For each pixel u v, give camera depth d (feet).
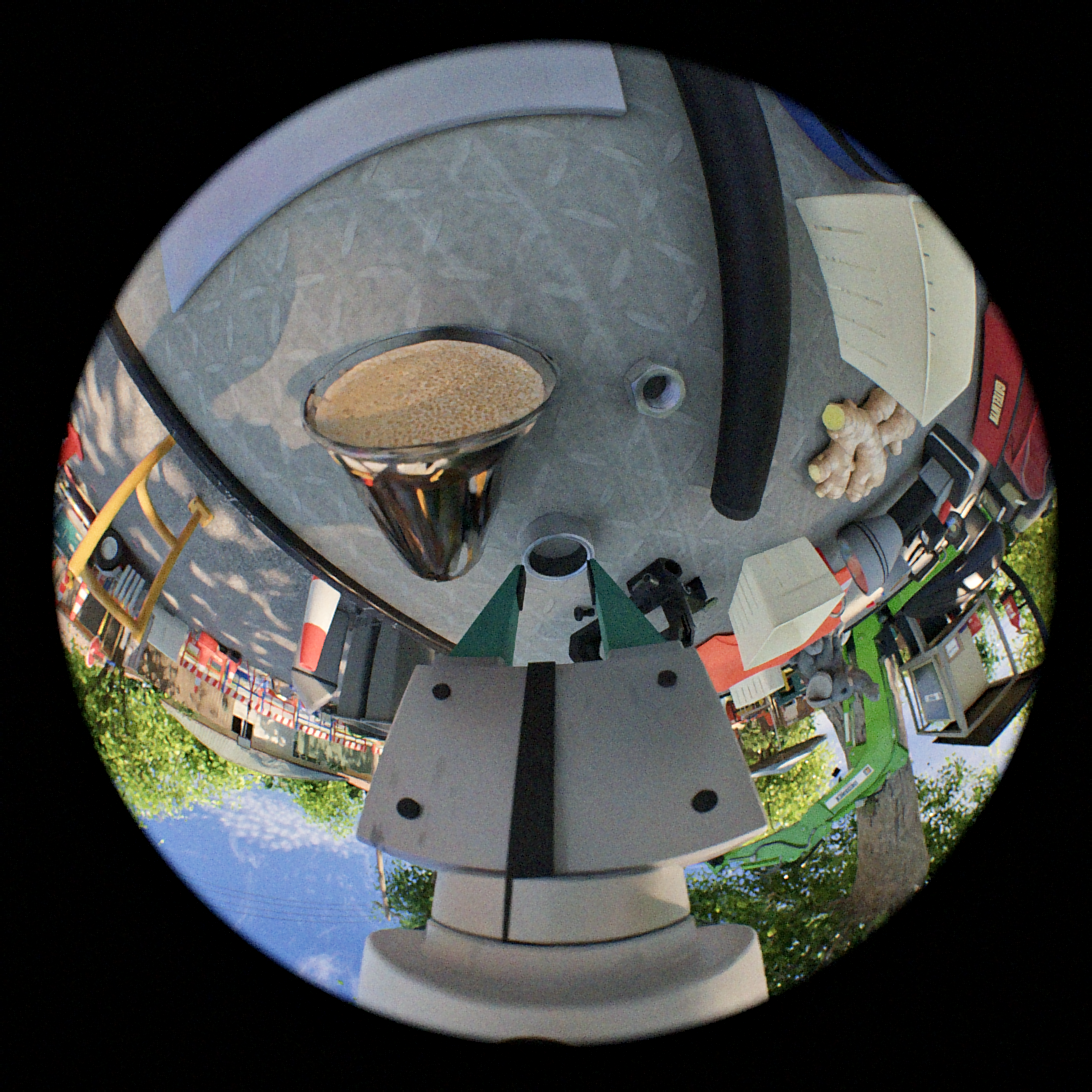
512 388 0.359
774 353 0.329
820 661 1.790
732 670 1.873
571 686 0.285
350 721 4.887
